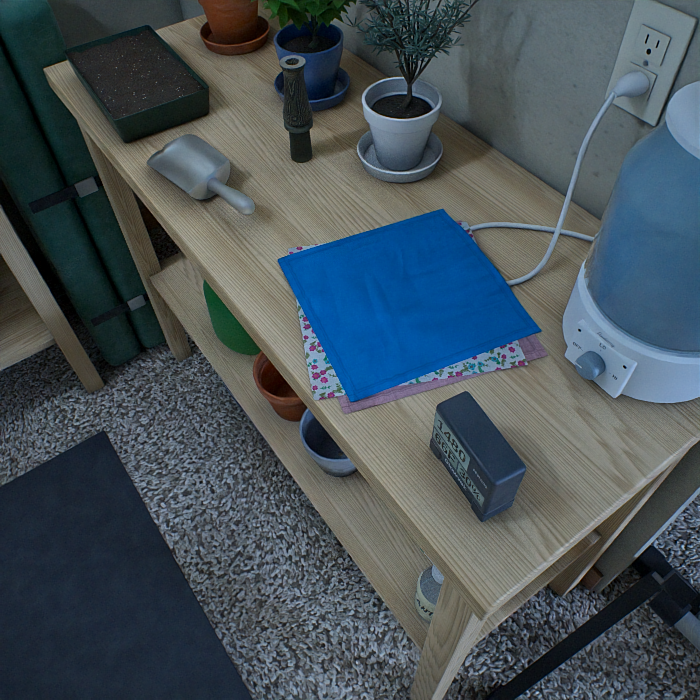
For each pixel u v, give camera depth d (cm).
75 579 133.1
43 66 107.9
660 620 125.2
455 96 91.8
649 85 65.1
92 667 122.5
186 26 114.6
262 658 123.2
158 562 134.9
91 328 153.5
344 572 133.0
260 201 83.6
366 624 126.5
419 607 93.7
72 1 145.9
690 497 92.8
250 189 85.2
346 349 67.7
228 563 134.9
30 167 118.0
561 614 126.6
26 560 135.8
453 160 87.9
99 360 169.3
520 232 78.6
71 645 125.0
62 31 148.8
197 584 132.3
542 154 83.2
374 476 59.2
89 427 156.6
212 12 103.1
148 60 99.9
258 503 143.1
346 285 73.4
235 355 128.7
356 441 61.2
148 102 92.5
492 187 84.0
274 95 99.4
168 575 133.1
